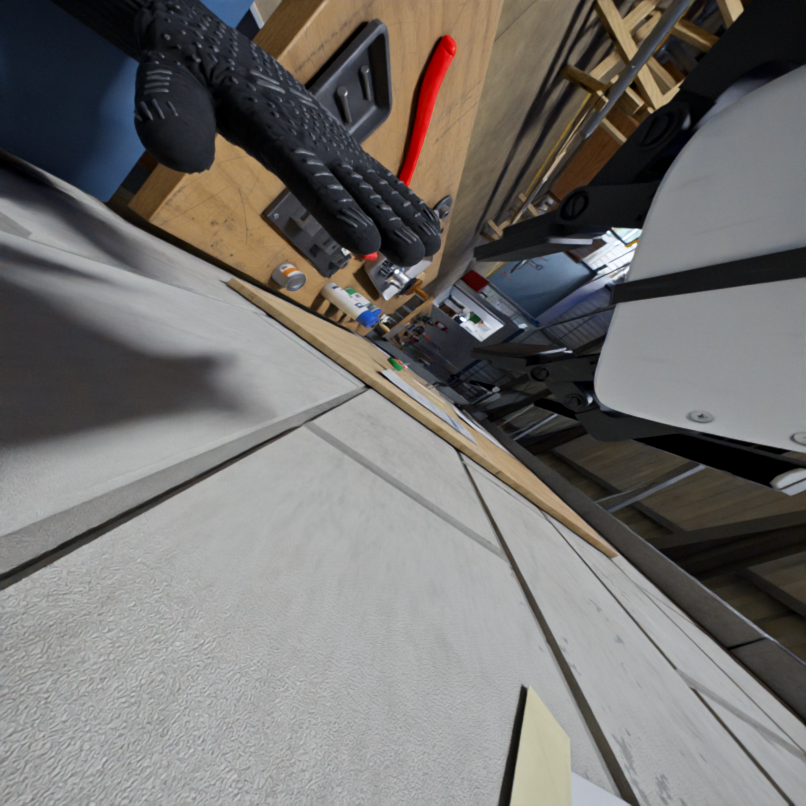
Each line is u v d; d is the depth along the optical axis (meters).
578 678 0.134
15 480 0.063
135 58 0.174
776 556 2.304
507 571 0.186
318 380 0.294
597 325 11.206
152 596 0.060
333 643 0.076
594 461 4.867
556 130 2.880
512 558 0.215
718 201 0.058
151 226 0.445
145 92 0.136
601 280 10.273
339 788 0.054
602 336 11.144
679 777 0.120
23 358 0.091
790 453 3.223
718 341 0.065
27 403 0.079
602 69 1.940
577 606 0.214
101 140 0.246
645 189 0.072
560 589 0.222
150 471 0.088
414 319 2.636
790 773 0.200
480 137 2.087
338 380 0.353
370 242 0.167
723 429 0.072
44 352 0.098
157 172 0.338
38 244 0.161
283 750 0.053
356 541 0.117
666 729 0.146
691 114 0.065
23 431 0.072
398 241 0.181
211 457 0.110
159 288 0.226
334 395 0.285
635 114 1.932
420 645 0.093
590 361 0.101
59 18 0.185
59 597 0.052
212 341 0.202
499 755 0.078
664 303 0.071
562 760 0.088
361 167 0.189
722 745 0.170
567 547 0.370
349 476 0.160
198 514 0.082
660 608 0.423
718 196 0.058
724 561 2.414
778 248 0.053
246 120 0.154
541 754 0.085
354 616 0.087
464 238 4.158
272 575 0.081
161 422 0.105
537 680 0.115
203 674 0.055
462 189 2.662
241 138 0.163
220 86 0.151
